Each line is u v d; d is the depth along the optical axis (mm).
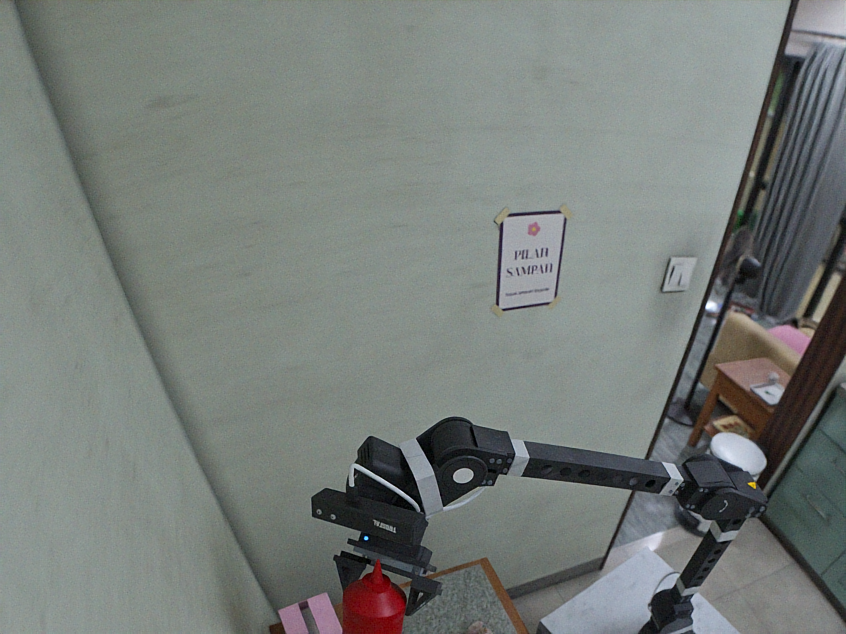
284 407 971
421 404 1090
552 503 1577
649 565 1241
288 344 862
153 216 594
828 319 1430
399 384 1025
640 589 1201
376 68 523
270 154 584
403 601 615
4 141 298
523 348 1049
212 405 903
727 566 2078
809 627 1880
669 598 948
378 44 495
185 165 553
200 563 769
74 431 400
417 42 505
